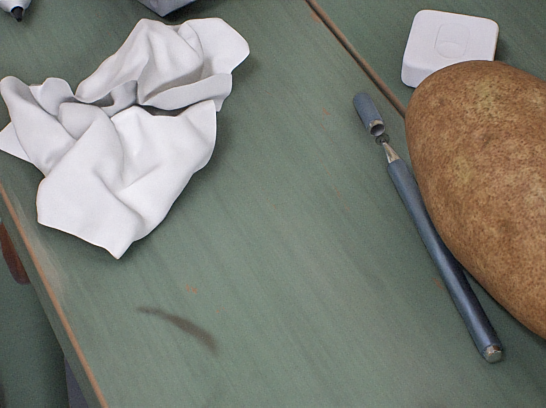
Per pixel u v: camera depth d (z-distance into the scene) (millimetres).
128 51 530
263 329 477
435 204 476
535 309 444
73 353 476
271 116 562
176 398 454
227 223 516
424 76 569
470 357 470
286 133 555
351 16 615
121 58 537
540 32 609
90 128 507
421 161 484
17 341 997
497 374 464
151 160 517
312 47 597
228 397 455
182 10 616
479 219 455
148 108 560
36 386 1039
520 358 470
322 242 509
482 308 486
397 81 581
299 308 485
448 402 455
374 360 468
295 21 611
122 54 539
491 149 458
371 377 462
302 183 533
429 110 485
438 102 485
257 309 484
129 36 543
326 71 585
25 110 531
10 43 595
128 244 496
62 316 481
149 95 528
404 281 495
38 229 511
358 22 612
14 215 517
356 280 495
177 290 490
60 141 517
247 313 483
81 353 468
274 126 558
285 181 534
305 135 554
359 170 539
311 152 546
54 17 610
